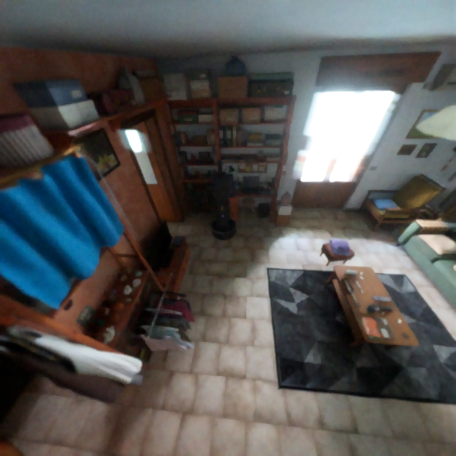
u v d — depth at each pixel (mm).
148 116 2406
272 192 3405
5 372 2054
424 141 2984
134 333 1837
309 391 1846
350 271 2353
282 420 1699
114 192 1832
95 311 1627
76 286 1092
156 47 1481
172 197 3534
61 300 978
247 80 2632
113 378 1099
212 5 587
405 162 3248
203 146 3065
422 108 2679
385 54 2282
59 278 953
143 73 1974
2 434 1687
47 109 1047
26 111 1067
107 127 1709
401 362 1988
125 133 1951
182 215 3915
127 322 1600
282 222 3727
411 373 1912
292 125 2991
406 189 3384
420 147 3053
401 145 3058
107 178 1731
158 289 2230
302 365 2007
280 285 2760
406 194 3366
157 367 2048
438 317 2320
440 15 842
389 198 3790
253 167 3559
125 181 1999
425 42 2062
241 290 2728
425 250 2667
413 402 1750
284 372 1967
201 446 1597
